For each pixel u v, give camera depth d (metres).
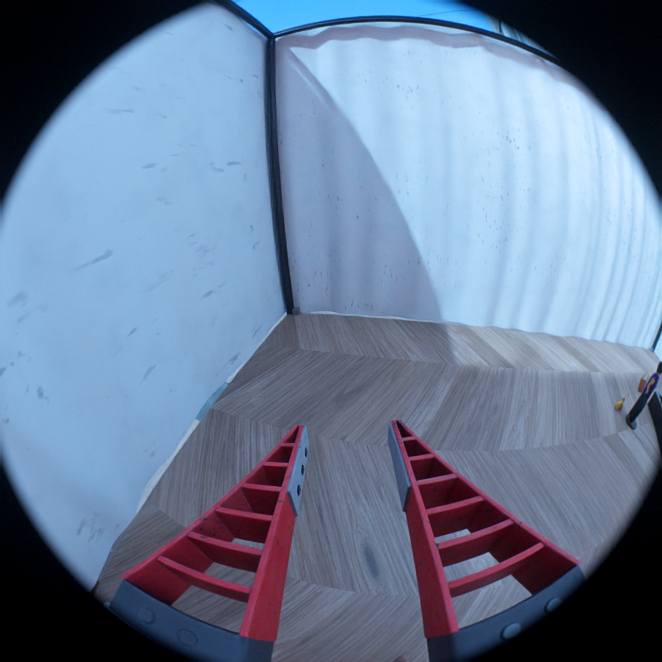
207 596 0.126
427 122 0.386
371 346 0.573
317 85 0.385
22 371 0.083
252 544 0.208
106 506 0.156
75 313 0.161
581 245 0.385
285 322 0.700
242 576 0.164
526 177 0.373
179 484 0.270
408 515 0.058
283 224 0.609
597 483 0.153
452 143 0.403
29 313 0.096
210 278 0.409
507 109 0.284
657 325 0.284
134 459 0.243
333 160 0.499
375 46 0.273
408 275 0.620
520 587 0.091
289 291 0.701
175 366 0.348
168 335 0.331
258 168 0.490
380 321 0.675
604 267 0.376
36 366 0.106
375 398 0.430
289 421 0.394
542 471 0.232
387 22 0.202
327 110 0.424
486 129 0.343
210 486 0.277
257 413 0.410
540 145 0.303
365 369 0.503
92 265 0.175
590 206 0.310
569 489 0.180
